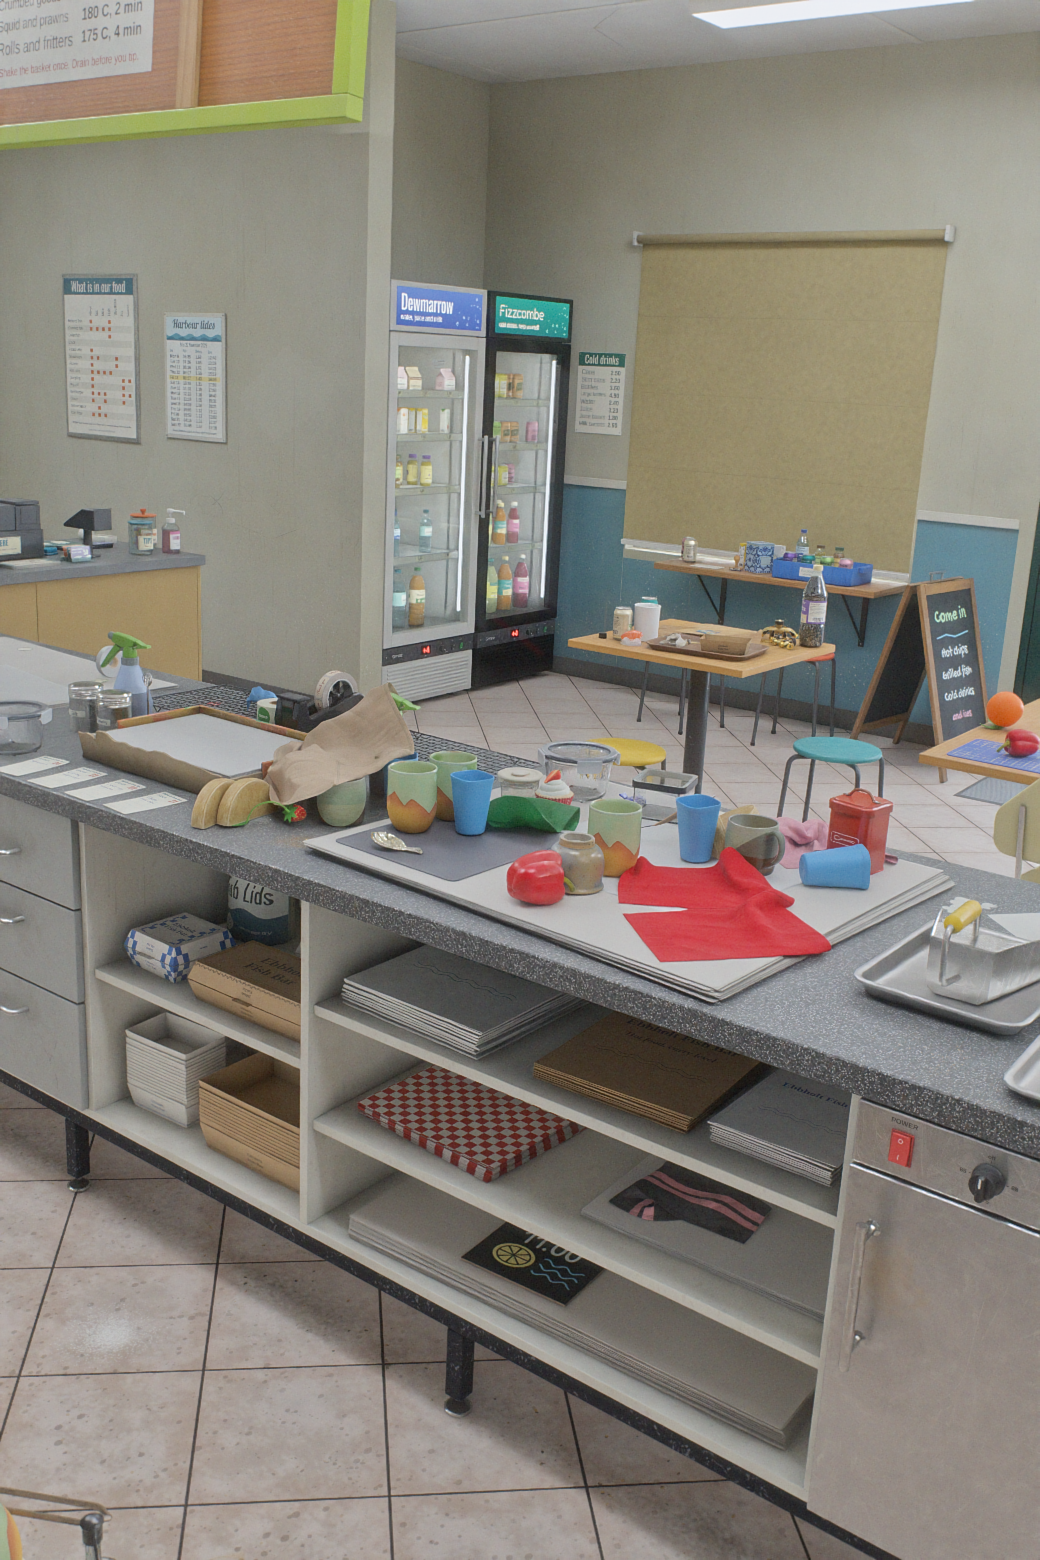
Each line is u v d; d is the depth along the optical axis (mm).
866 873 2241
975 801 6035
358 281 6306
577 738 6772
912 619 6417
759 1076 2188
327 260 6392
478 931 2071
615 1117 2049
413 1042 2248
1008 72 6156
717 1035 1836
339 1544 2094
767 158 6886
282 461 6795
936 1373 1728
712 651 4961
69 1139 2922
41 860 2717
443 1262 2322
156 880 2810
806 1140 1941
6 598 5175
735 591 7427
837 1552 2120
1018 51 6116
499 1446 2301
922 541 6775
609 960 1973
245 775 2630
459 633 7365
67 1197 2924
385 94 6145
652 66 7125
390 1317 2602
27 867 2750
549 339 7476
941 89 6338
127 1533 2096
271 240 6575
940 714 6294
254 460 6908
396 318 6548
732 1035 1822
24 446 7992
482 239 7953
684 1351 2134
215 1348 2499
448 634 7296
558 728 6945
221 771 2639
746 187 6978
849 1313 1734
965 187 6355
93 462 7651
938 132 6381
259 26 2017
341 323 6411
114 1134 2819
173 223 6944
